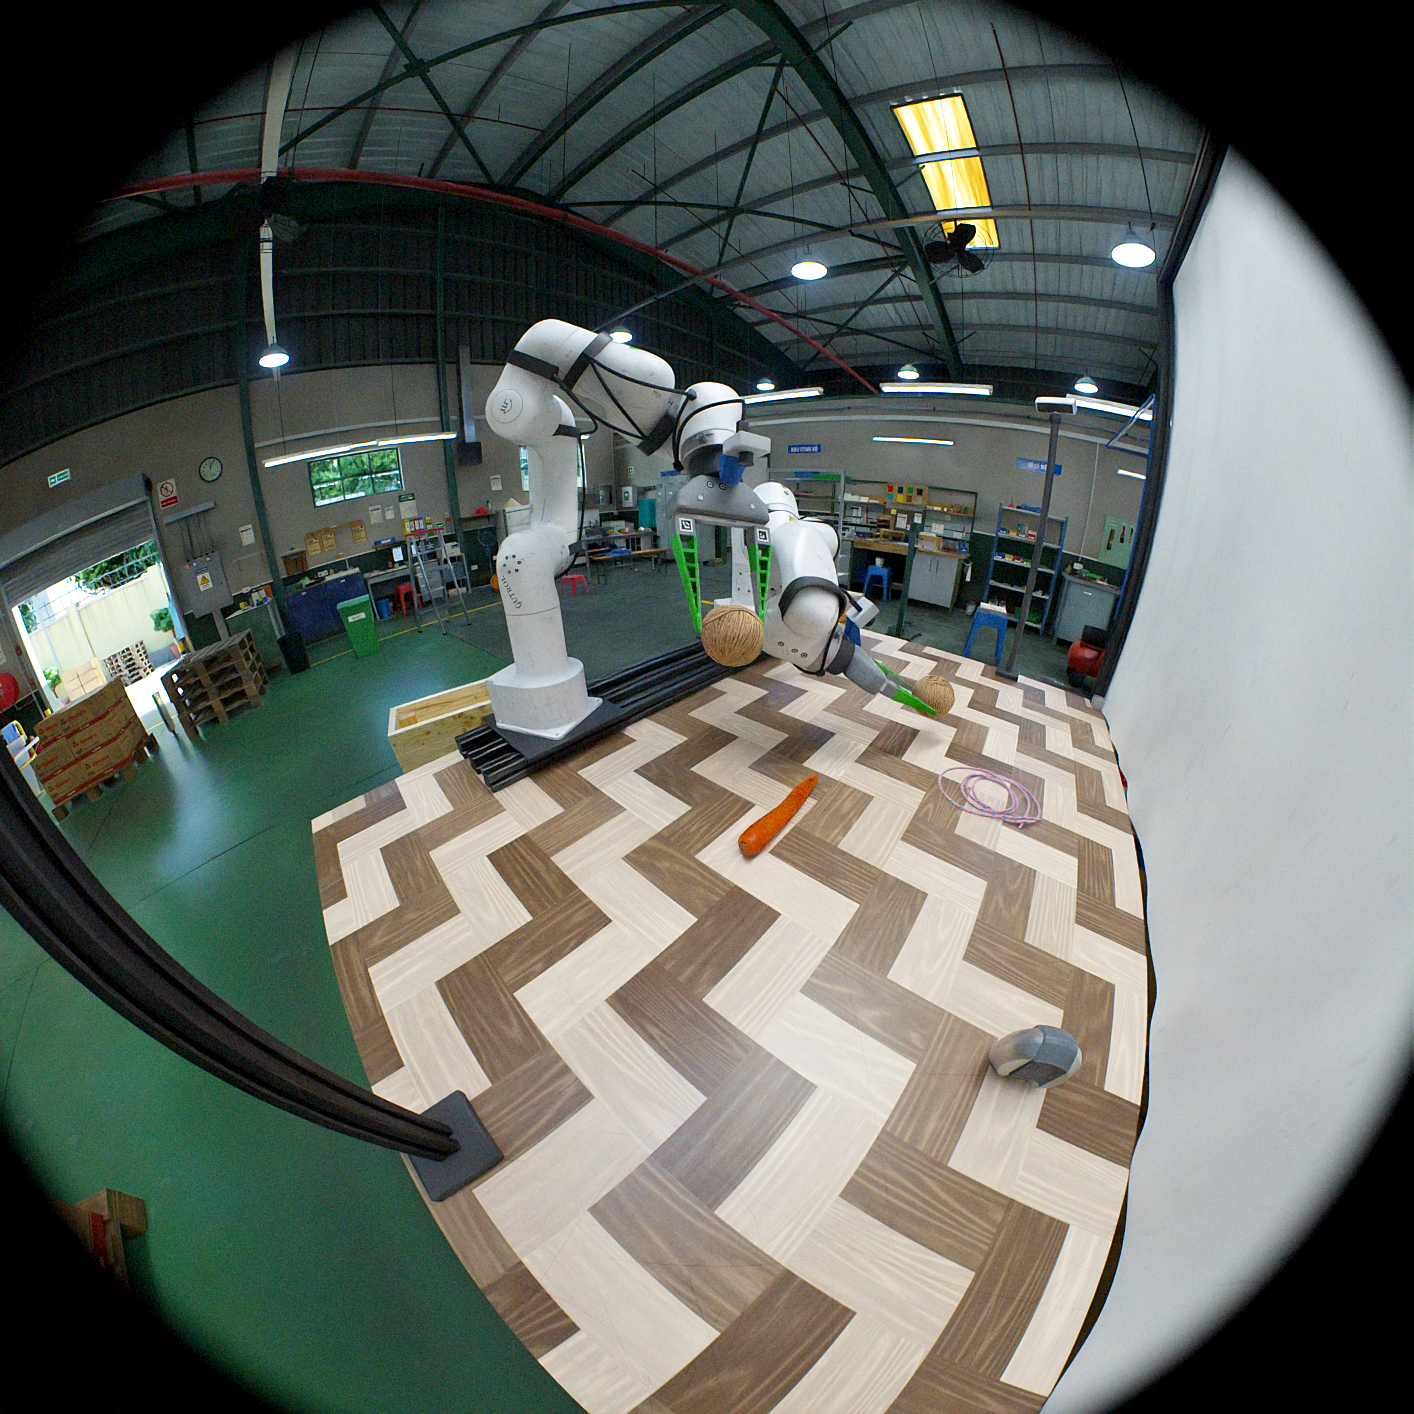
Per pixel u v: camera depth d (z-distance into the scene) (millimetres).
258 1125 467
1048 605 3983
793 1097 218
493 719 623
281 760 2042
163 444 2176
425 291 3957
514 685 552
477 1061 233
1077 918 300
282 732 2386
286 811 1615
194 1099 423
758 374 10611
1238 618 217
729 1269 120
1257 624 185
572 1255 125
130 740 1817
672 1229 144
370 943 308
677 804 499
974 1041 228
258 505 3689
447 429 5457
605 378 357
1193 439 294
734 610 400
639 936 342
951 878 374
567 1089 223
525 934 339
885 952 313
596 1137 195
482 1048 242
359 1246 326
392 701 2758
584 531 8027
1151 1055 160
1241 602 210
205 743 2263
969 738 610
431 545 5714
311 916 1117
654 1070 239
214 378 2353
